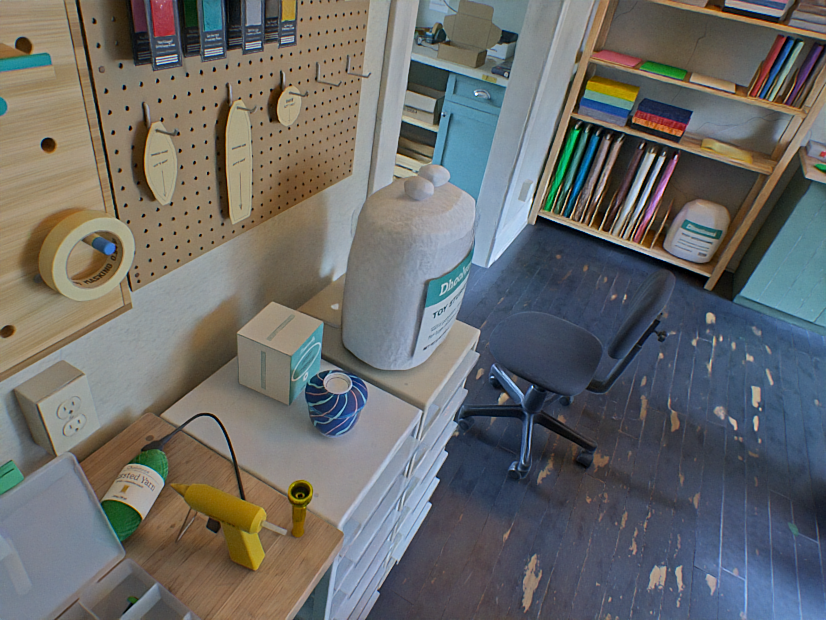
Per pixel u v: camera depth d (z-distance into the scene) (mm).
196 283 967
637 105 3383
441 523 1793
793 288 2999
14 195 587
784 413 2500
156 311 906
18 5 519
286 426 987
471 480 1947
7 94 541
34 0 529
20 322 653
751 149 3174
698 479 2108
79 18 595
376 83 1240
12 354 661
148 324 901
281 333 994
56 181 622
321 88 1025
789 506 2069
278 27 788
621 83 3197
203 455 884
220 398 1016
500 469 2005
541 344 1923
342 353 1164
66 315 707
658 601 1691
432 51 3297
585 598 1664
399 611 1552
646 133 3102
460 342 1253
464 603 1597
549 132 3256
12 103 548
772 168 2970
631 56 3274
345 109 1128
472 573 1673
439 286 1004
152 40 618
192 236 878
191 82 754
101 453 859
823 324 3012
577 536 1830
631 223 3390
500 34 3099
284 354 955
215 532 739
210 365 1107
